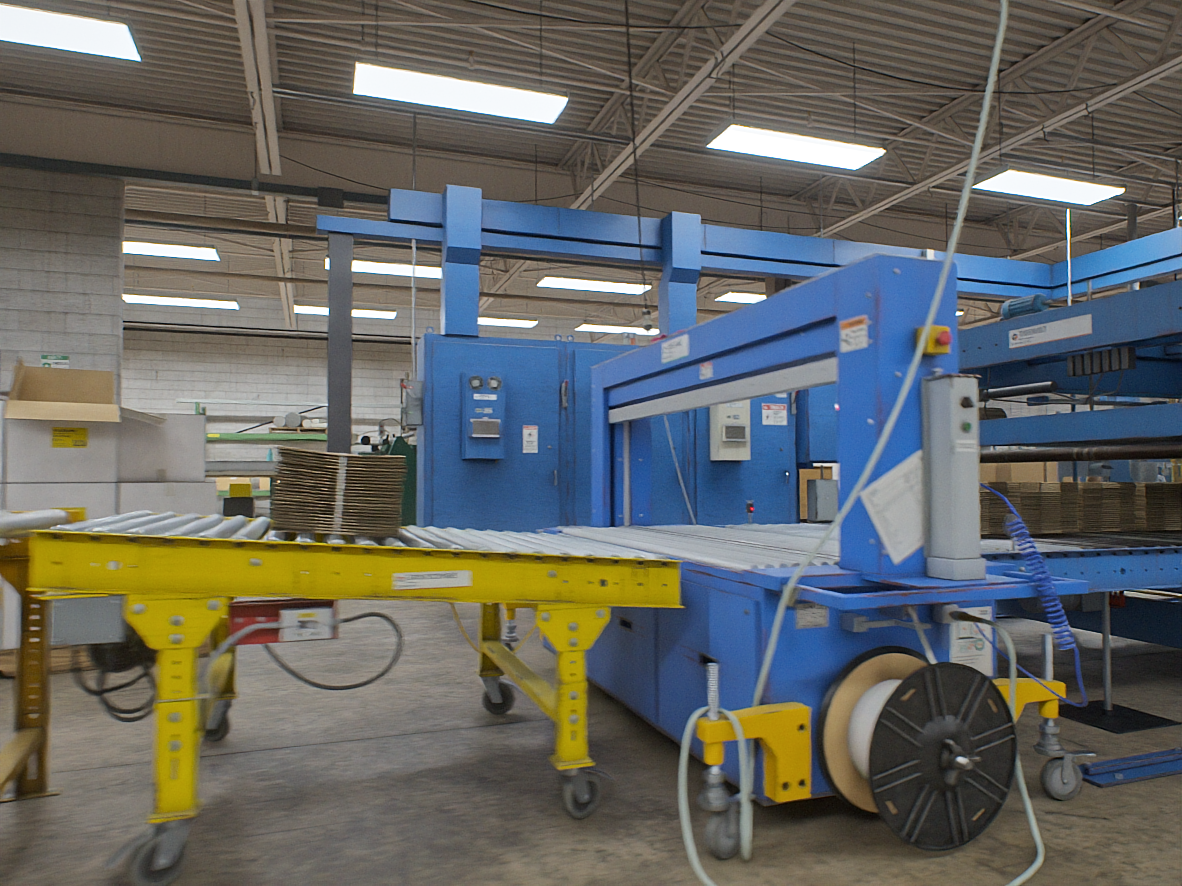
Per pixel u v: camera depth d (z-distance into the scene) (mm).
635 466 4042
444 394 6905
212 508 4338
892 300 2075
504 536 2893
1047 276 9490
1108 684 3157
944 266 2052
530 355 7175
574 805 2216
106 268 8226
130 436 4537
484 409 6846
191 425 4712
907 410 2080
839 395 2205
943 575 2024
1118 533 3555
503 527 7043
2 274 7921
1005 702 2047
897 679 2179
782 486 8011
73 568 1852
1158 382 6052
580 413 7317
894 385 2068
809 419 8142
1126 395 5938
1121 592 3853
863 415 2109
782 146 6944
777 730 2017
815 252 8401
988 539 3176
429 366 6893
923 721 1967
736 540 3049
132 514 2552
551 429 7219
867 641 2189
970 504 2022
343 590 2050
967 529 2017
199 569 1940
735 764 2188
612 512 4045
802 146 6946
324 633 2004
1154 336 3711
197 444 4727
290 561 2010
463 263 6997
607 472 3991
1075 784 2349
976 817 2019
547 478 7192
